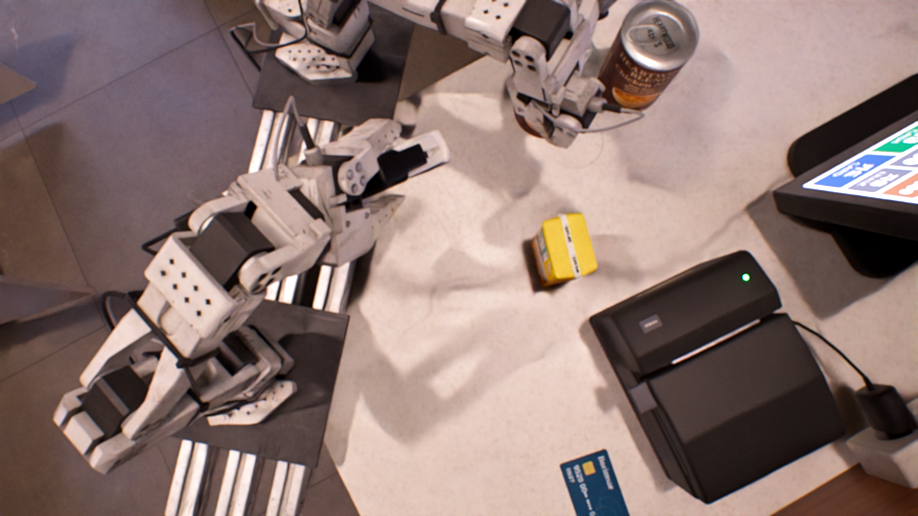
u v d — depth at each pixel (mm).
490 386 611
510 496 595
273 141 623
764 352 489
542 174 643
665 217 632
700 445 479
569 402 607
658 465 596
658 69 538
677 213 633
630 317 504
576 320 619
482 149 648
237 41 666
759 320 512
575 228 527
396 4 389
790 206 553
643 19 547
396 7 393
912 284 616
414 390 613
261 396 565
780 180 635
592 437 602
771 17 663
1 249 1595
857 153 559
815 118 644
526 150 647
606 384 609
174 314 316
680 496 591
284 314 591
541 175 642
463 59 1641
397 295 627
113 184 1614
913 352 606
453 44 1648
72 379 1539
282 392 565
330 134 623
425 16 384
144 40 1674
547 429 604
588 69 540
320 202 348
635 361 496
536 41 357
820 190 527
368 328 623
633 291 622
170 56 1664
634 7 547
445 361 616
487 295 625
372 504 597
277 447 572
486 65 662
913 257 598
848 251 606
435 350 618
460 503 595
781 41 658
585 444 601
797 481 590
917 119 563
